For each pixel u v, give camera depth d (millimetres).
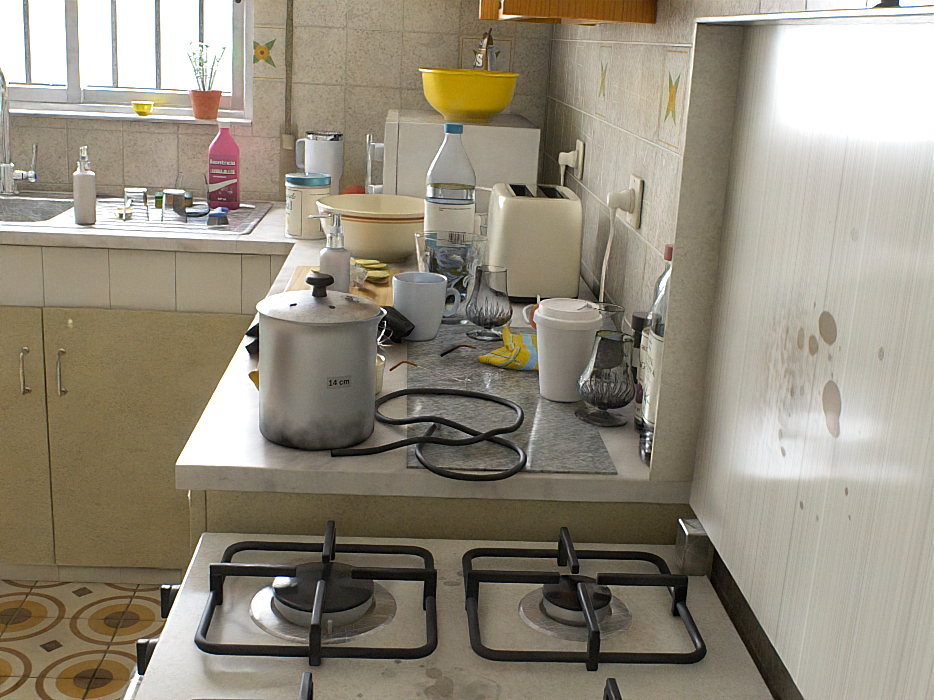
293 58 2982
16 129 2992
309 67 2991
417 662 987
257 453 1254
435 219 1949
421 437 1279
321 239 2540
